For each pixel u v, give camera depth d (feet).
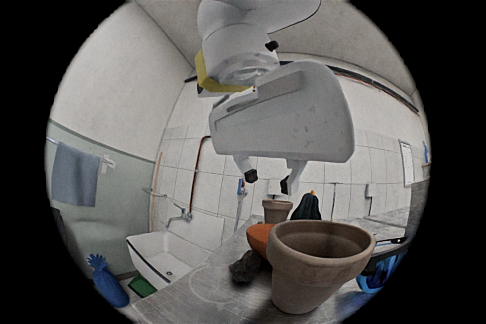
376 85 1.492
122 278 0.967
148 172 2.922
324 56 2.362
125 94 1.815
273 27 0.255
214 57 0.277
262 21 0.220
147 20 1.037
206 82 0.382
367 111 1.623
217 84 0.386
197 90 0.511
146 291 1.113
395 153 1.074
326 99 0.171
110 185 1.705
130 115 2.142
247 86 0.466
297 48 2.517
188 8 1.222
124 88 1.722
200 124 2.920
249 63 0.288
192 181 2.565
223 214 2.168
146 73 2.197
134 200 2.382
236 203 2.151
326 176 1.758
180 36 2.336
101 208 1.339
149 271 0.935
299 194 1.850
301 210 1.130
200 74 0.373
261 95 0.299
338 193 1.598
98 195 1.326
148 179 2.918
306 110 0.225
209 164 2.533
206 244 2.055
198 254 1.987
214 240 2.035
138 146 2.545
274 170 2.095
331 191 1.659
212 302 0.191
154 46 1.969
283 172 2.036
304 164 0.340
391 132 1.205
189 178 2.610
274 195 1.890
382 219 0.656
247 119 0.399
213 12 0.193
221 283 0.312
